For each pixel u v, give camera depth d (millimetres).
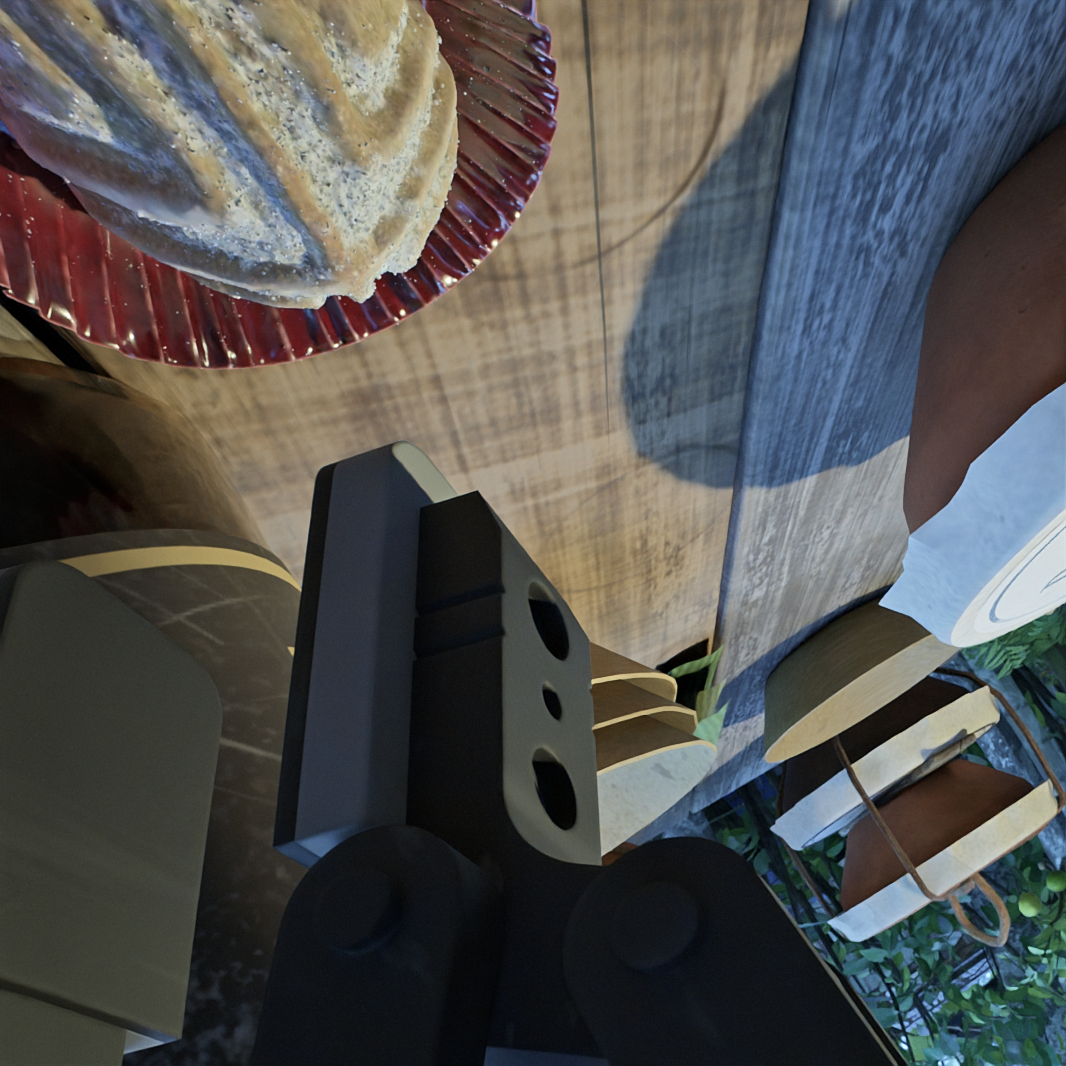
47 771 84
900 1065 74
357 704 73
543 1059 66
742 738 681
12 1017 77
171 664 100
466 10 123
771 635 490
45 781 83
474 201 146
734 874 61
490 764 73
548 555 282
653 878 61
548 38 124
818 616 509
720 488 308
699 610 396
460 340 184
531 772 77
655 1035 57
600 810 375
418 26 119
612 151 164
